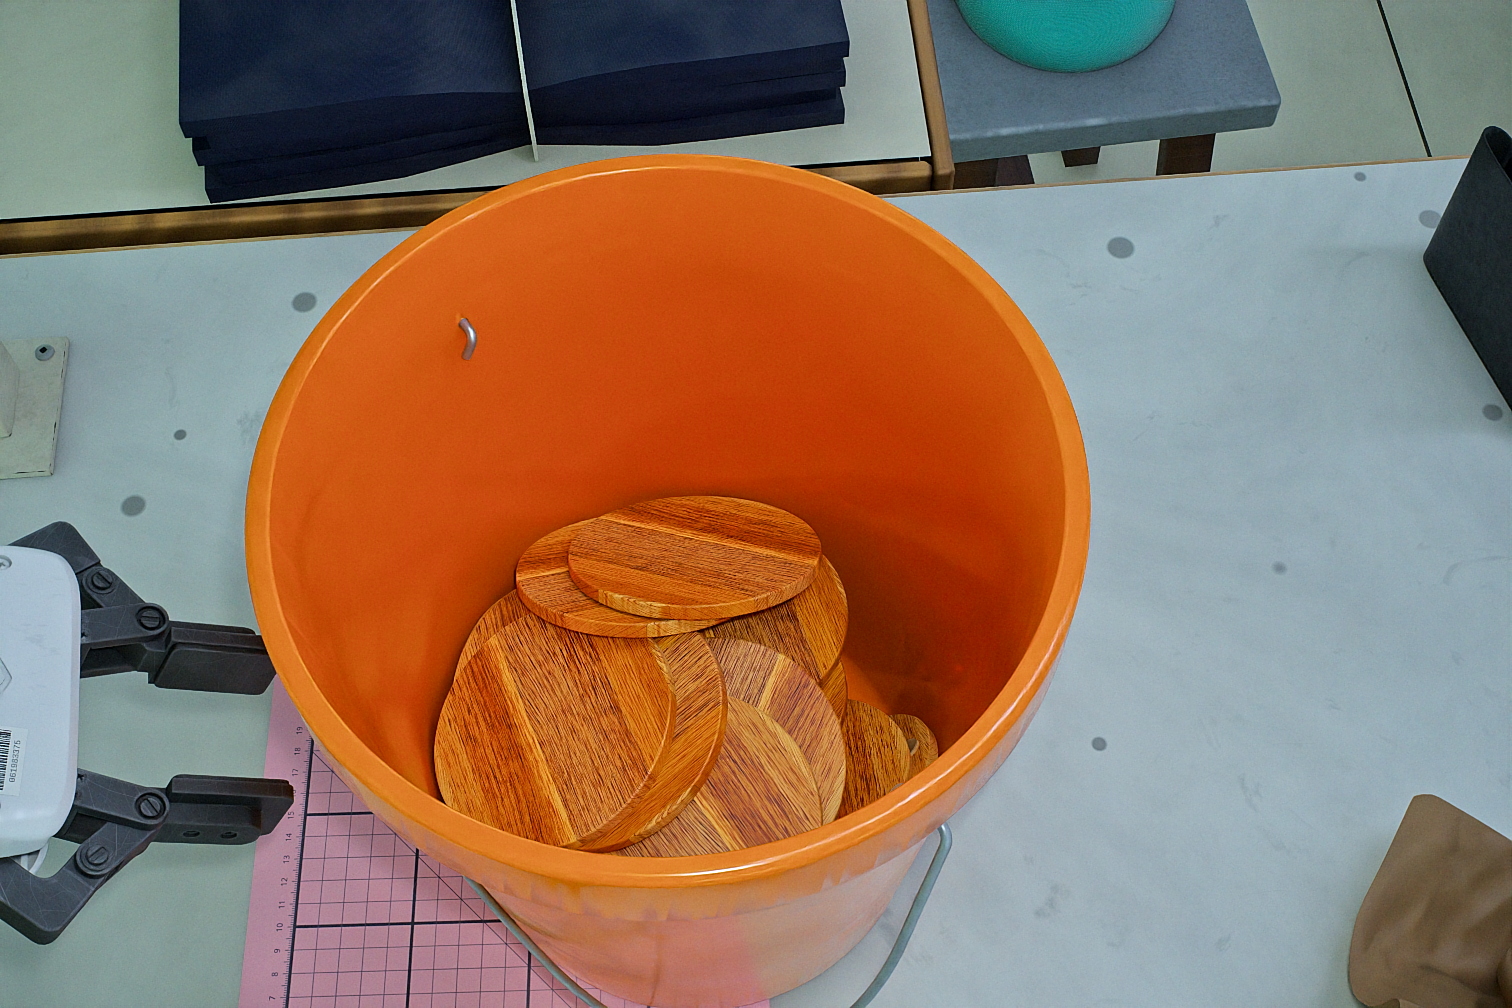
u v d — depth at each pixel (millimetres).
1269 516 894
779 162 1006
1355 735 838
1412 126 1985
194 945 798
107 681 860
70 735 575
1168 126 1424
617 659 713
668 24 972
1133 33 1422
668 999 746
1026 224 983
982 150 1419
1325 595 873
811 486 771
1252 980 784
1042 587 590
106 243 999
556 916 628
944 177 1004
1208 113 1417
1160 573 880
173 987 789
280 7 980
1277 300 957
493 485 738
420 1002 782
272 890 806
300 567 603
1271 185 994
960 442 674
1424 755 833
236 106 948
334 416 628
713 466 780
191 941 799
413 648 721
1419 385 930
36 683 578
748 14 974
